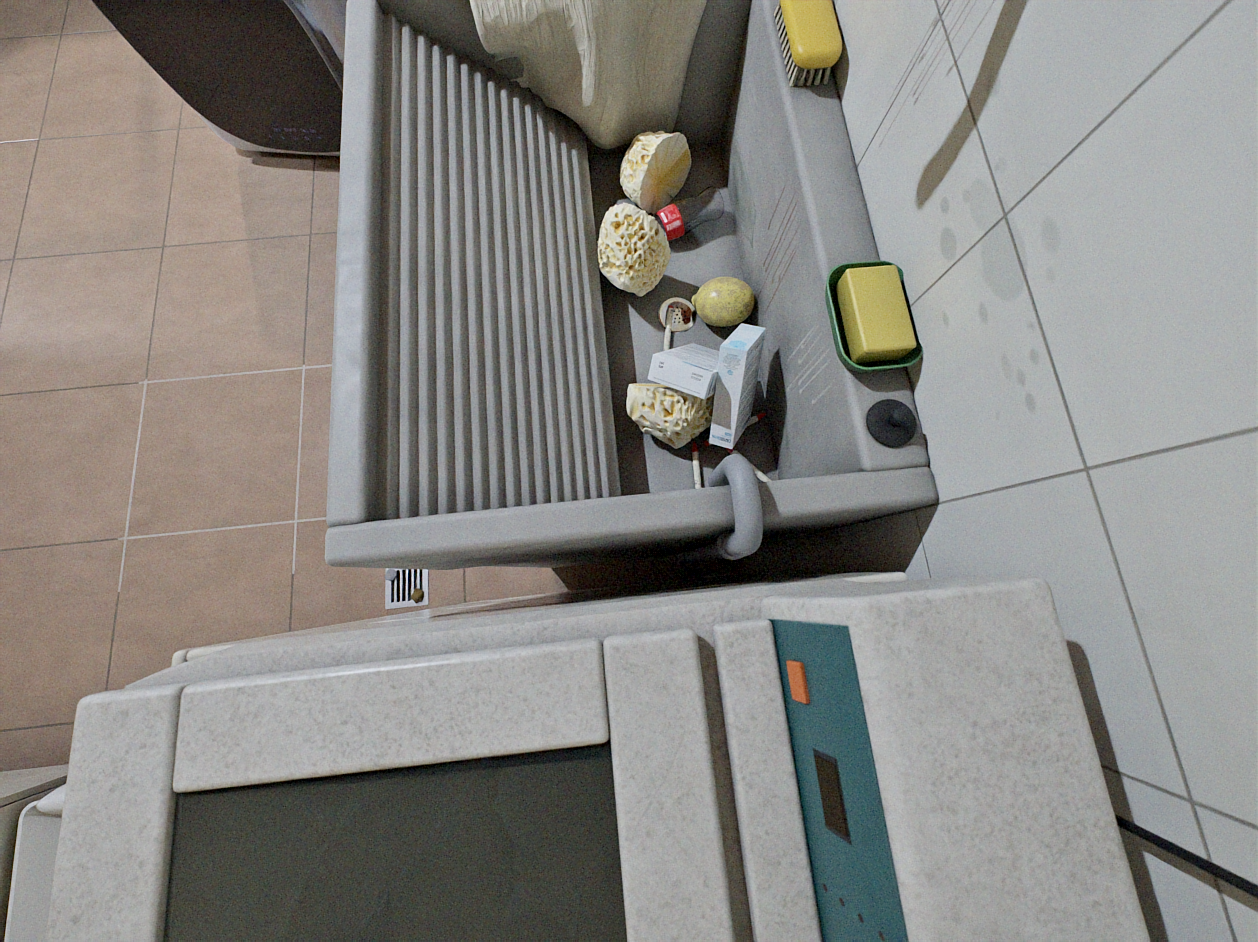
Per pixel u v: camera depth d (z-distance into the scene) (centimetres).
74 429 134.9
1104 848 25.6
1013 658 27.6
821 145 56.2
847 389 49.9
